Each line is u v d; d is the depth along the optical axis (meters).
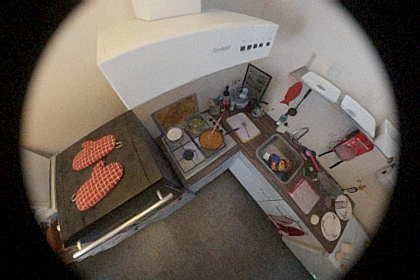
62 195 0.398
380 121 0.465
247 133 1.168
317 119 0.862
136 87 0.243
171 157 1.046
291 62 0.800
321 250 0.748
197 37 0.238
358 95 0.526
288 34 0.687
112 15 0.338
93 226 0.358
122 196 0.428
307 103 0.873
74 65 0.372
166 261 1.239
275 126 1.244
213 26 0.247
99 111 0.609
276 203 1.072
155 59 0.224
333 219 0.753
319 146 0.955
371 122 0.452
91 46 0.371
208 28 0.236
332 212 0.771
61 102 0.424
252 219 1.534
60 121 0.471
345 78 0.549
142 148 0.540
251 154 1.074
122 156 0.516
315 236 0.723
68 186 0.423
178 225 1.484
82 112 0.537
